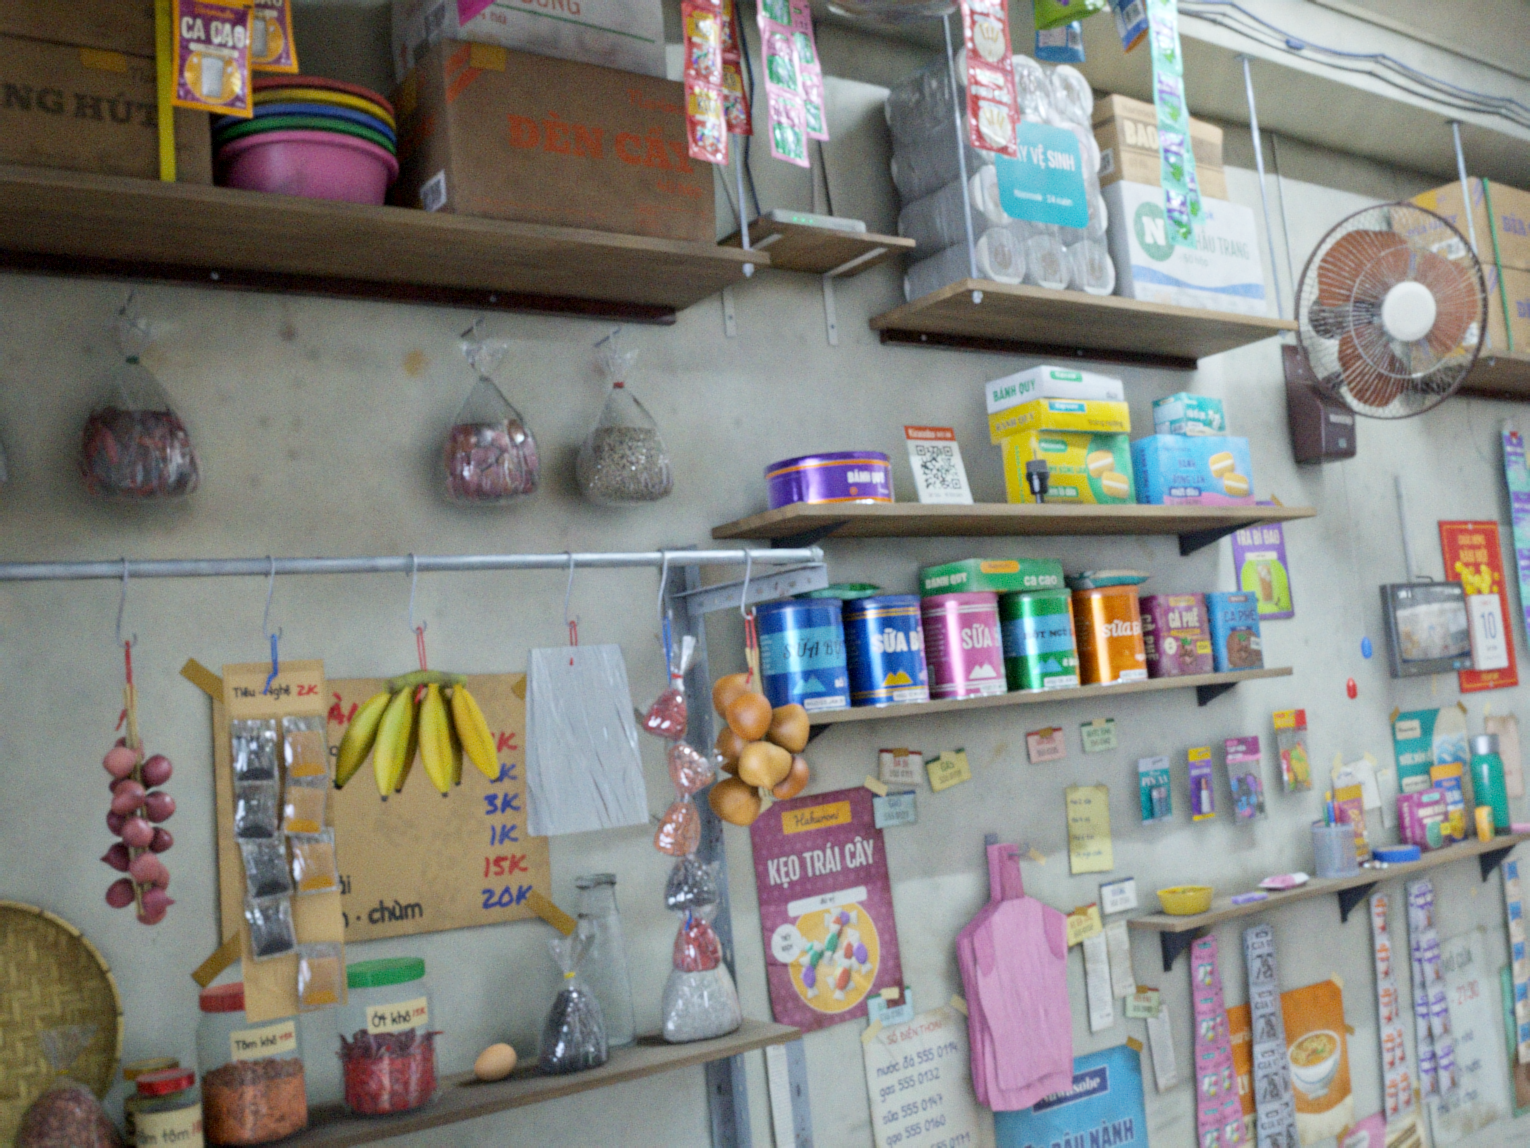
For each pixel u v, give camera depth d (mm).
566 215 1924
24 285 1748
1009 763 2551
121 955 1713
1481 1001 3275
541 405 2127
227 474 1859
